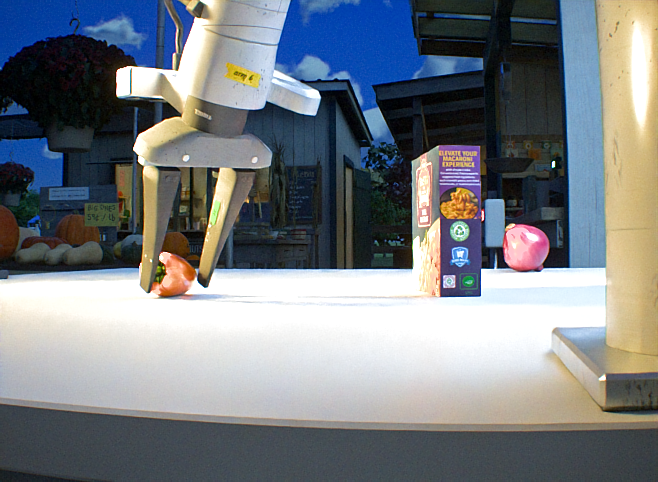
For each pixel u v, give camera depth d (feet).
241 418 0.647
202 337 1.220
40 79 11.483
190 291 2.445
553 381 0.791
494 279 3.149
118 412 0.666
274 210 29.507
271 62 1.933
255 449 0.640
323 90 33.652
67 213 29.494
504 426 0.607
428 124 34.033
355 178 40.700
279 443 0.637
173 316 1.578
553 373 0.841
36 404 0.682
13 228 13.169
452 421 0.624
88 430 0.669
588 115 7.280
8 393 0.713
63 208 29.458
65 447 0.673
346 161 37.785
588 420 0.604
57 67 11.194
